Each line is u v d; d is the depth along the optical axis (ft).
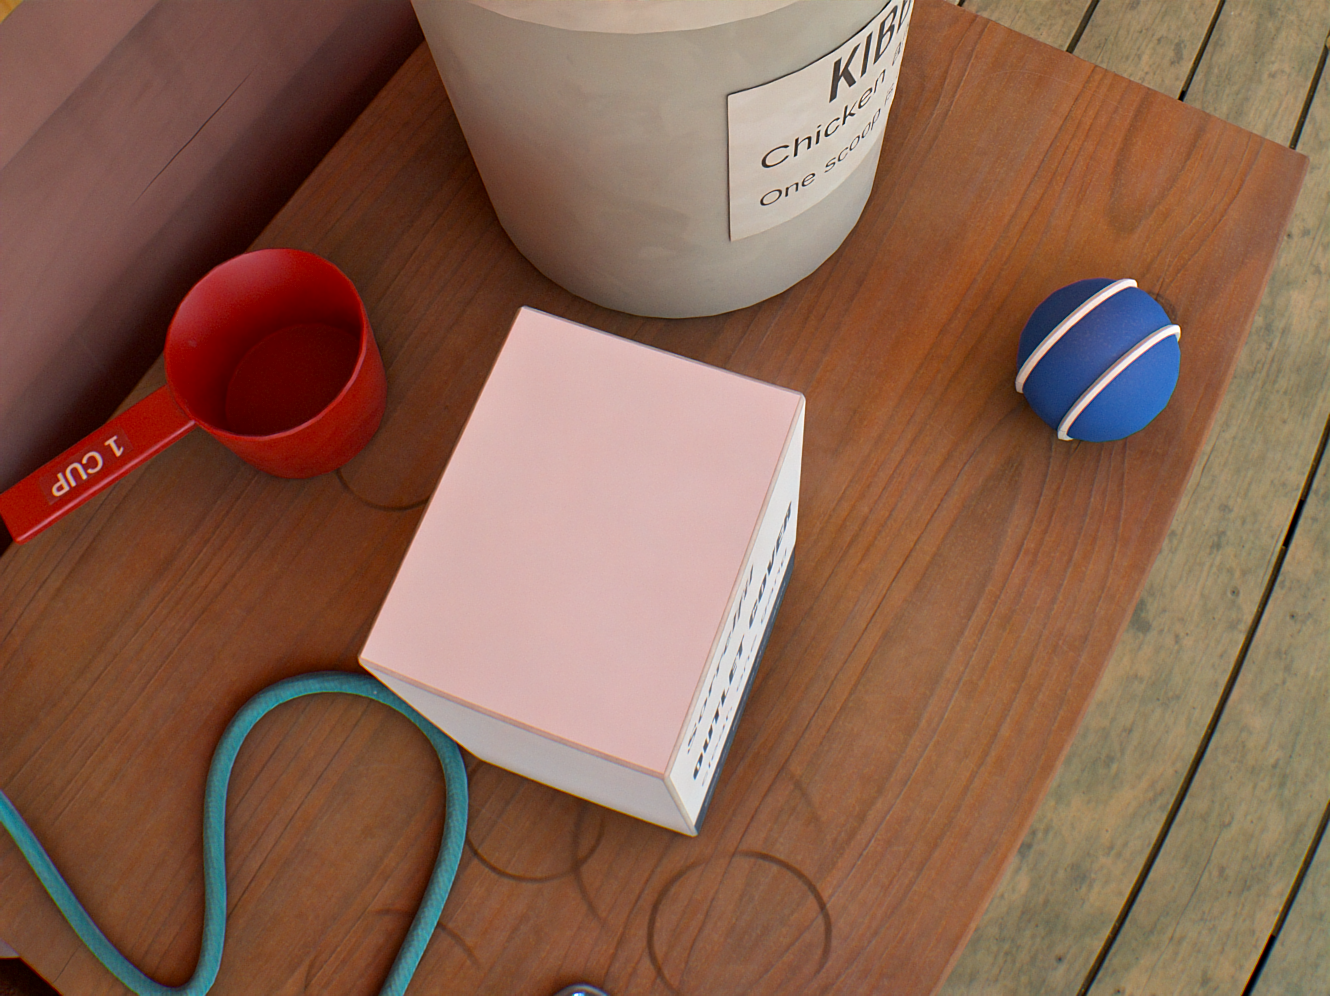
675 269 1.719
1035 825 3.638
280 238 1.936
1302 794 3.631
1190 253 1.907
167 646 1.561
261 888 1.376
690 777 1.157
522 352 1.228
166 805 1.431
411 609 1.080
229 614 1.593
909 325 1.849
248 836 1.416
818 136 1.566
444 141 2.039
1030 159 2.010
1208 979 3.289
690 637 1.068
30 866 1.361
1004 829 1.433
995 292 1.877
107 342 1.904
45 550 1.631
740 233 1.664
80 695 1.511
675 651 1.061
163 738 1.485
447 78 1.589
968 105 2.071
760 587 1.283
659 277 1.739
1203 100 5.253
